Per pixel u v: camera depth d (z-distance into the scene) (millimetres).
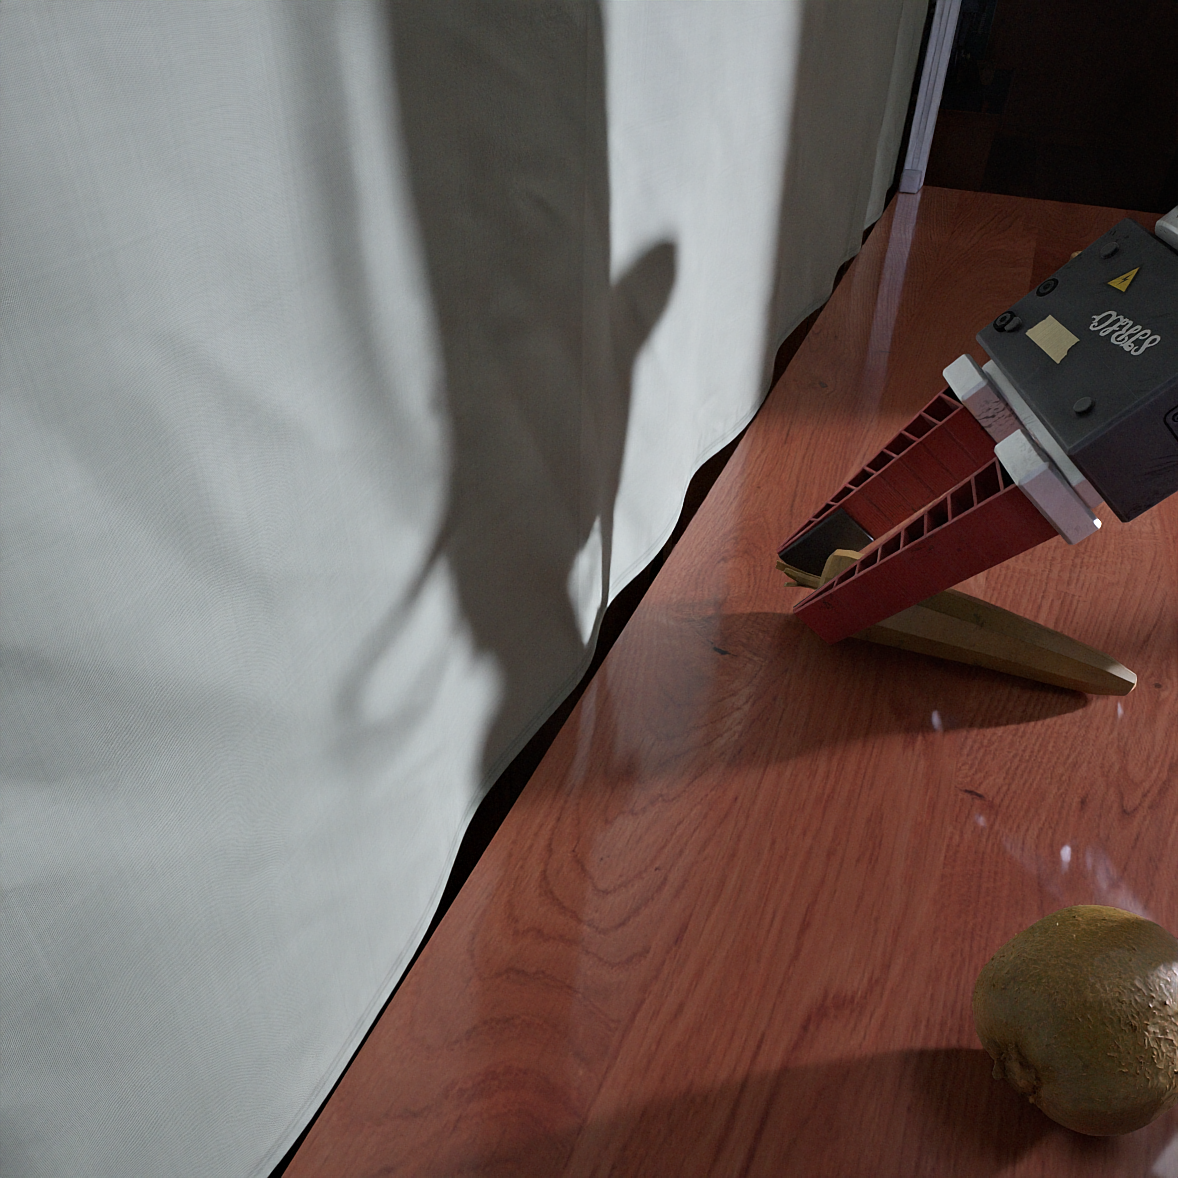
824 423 559
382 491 210
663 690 374
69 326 123
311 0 156
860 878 306
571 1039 262
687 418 447
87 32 117
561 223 264
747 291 487
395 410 211
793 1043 262
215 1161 211
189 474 149
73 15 114
